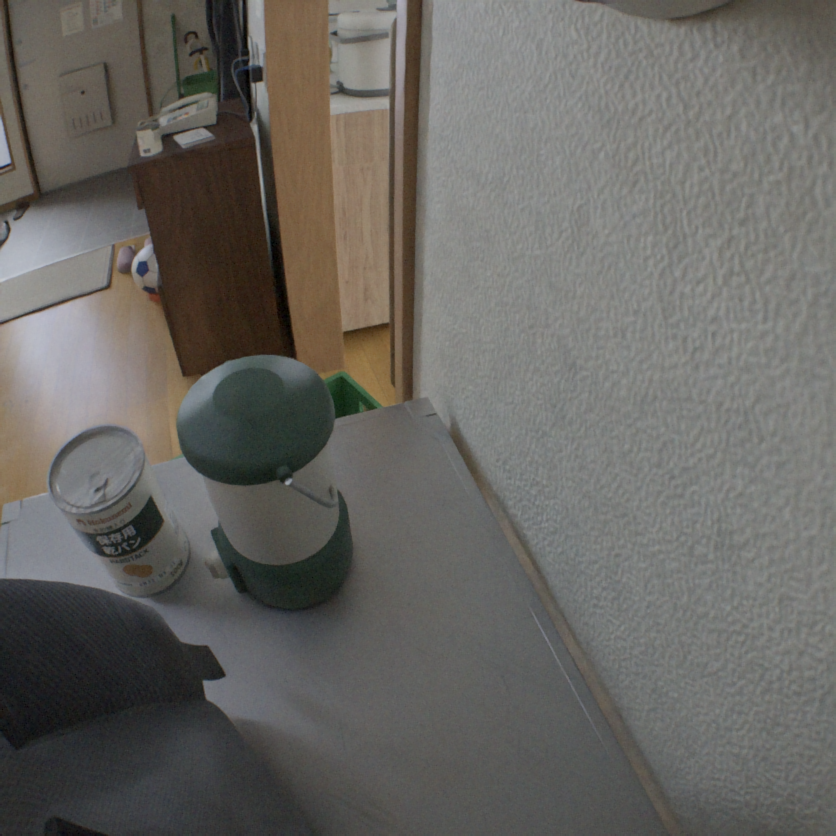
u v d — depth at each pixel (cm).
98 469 33.8
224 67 167.3
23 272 241.2
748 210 17.5
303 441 29.6
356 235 171.9
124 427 36.1
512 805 30.2
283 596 37.7
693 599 25.7
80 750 14.6
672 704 28.7
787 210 15.8
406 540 44.4
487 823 29.4
